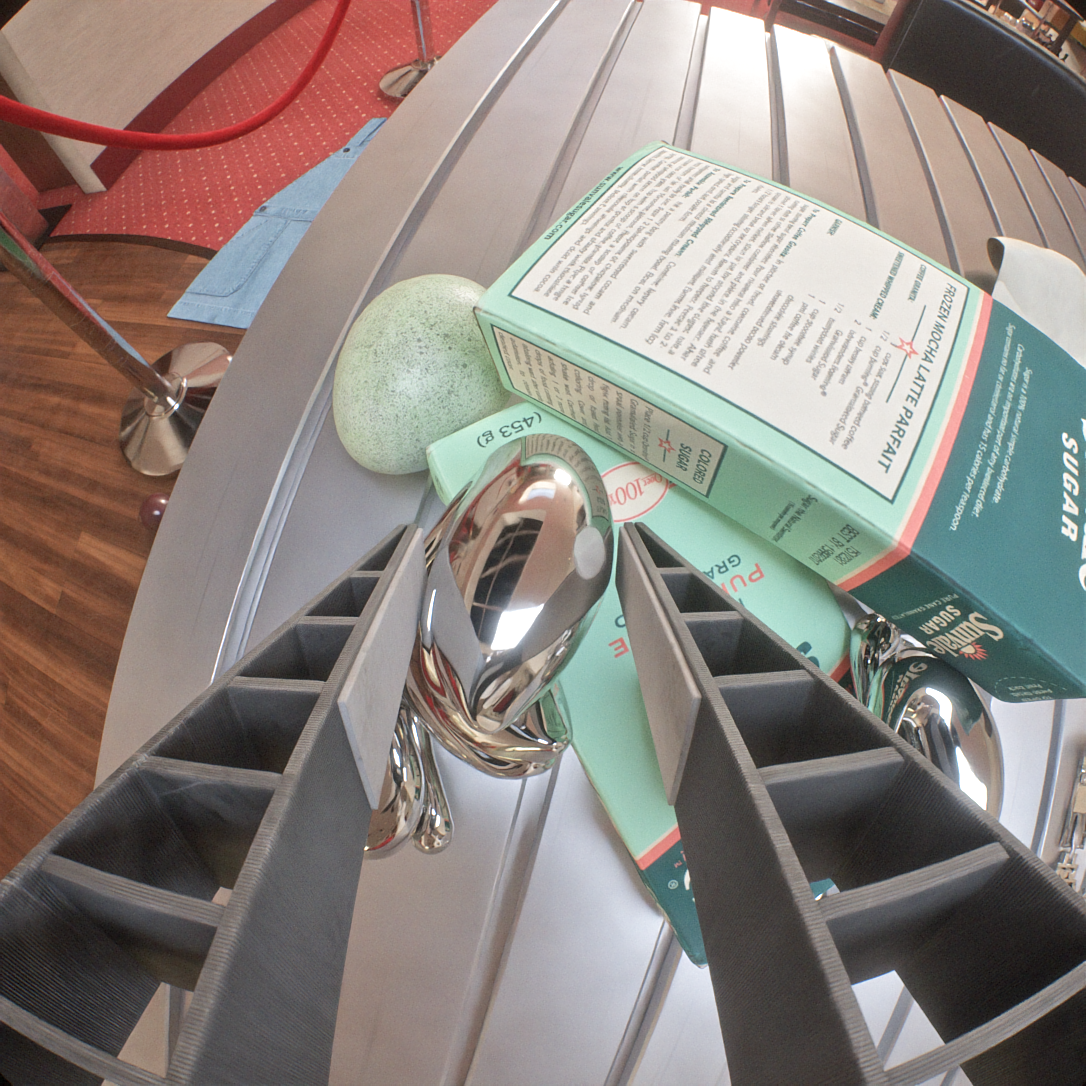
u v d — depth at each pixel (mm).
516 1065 144
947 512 95
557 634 95
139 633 180
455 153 257
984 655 101
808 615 146
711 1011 150
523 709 96
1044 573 88
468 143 249
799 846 52
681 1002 152
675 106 264
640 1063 144
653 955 158
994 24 313
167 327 1027
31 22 525
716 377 109
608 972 155
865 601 125
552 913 161
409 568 96
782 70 290
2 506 911
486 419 157
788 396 105
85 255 1108
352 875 56
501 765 112
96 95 924
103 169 1120
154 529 858
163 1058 131
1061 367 99
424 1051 144
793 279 112
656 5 315
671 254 118
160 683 175
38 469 936
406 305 149
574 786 172
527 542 95
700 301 113
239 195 1140
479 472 117
